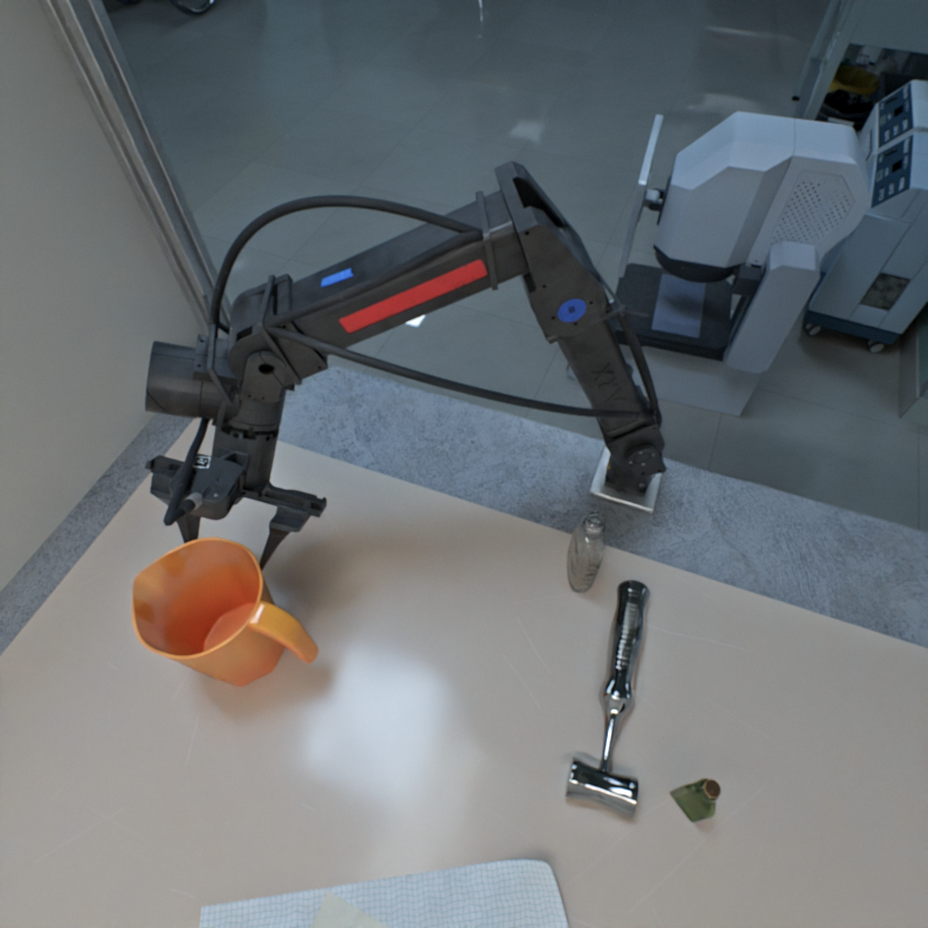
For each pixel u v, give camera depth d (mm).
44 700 651
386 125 3135
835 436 1933
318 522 773
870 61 3379
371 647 679
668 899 544
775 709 635
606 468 791
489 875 555
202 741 625
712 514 775
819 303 2048
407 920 537
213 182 2846
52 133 627
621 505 785
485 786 598
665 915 537
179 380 501
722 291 1902
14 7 561
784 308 1565
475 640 682
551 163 2900
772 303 1564
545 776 602
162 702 648
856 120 2328
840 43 2114
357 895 548
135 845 573
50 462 740
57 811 591
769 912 537
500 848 568
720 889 547
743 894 545
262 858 566
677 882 551
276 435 574
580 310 484
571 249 447
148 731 632
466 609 703
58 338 702
